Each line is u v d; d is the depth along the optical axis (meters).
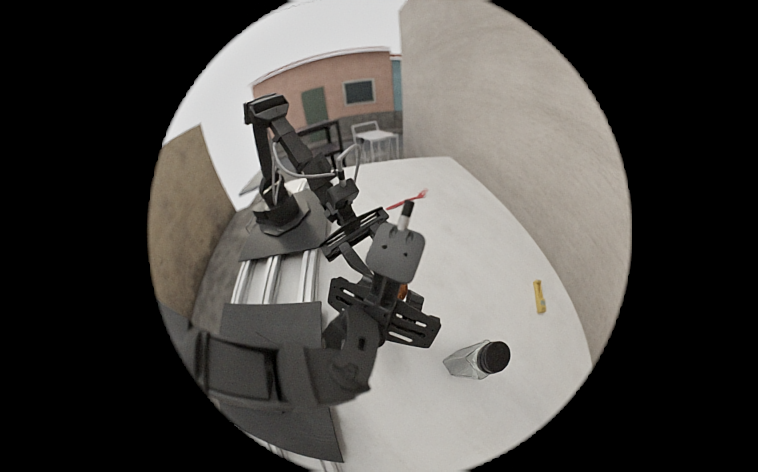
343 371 0.076
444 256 0.458
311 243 0.456
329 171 0.325
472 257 0.447
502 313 0.317
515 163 0.642
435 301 0.367
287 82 3.468
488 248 0.464
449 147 1.264
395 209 0.619
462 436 0.123
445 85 0.971
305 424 0.128
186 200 1.031
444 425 0.155
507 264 0.415
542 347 0.217
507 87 0.470
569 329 0.210
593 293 0.232
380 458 0.099
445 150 1.345
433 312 0.348
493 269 0.410
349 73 3.957
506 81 0.452
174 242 0.757
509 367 0.217
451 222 0.556
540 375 0.165
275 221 0.490
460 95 0.863
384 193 0.701
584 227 0.304
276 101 0.243
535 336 0.246
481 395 0.189
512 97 0.477
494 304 0.338
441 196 0.669
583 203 0.296
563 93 0.195
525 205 0.644
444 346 0.288
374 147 4.320
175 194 0.761
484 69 0.536
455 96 0.921
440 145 1.407
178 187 0.812
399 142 4.583
